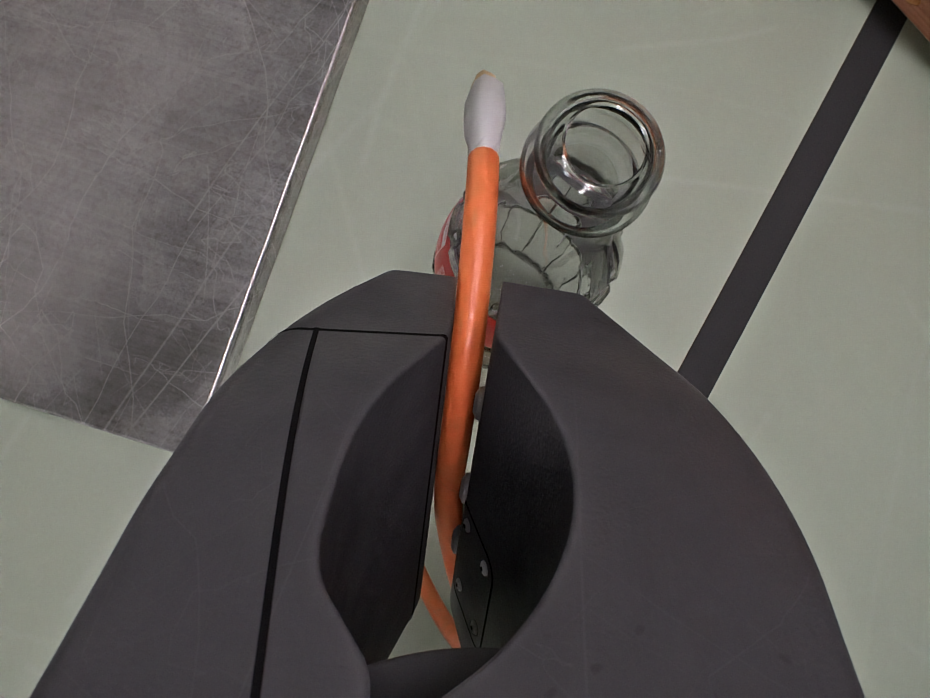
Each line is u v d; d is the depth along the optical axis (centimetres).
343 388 7.6
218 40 26.7
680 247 29.0
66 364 24.9
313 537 5.8
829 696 5.2
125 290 25.4
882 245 29.7
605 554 6.0
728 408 28.4
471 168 12.5
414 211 28.3
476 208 11.9
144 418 24.9
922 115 30.5
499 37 29.4
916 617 28.0
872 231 29.7
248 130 26.4
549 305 10.7
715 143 29.6
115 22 26.5
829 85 30.3
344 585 8.0
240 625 5.1
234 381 7.5
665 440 7.5
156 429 24.9
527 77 29.3
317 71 26.8
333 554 6.8
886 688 27.6
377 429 7.9
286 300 27.5
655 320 28.6
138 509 5.8
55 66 26.1
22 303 25.0
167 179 25.9
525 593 8.8
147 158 26.0
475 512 11.2
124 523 26.1
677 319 28.6
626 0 30.1
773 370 28.7
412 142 28.6
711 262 29.0
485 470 10.4
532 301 10.8
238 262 25.8
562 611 5.5
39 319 25.0
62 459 26.2
